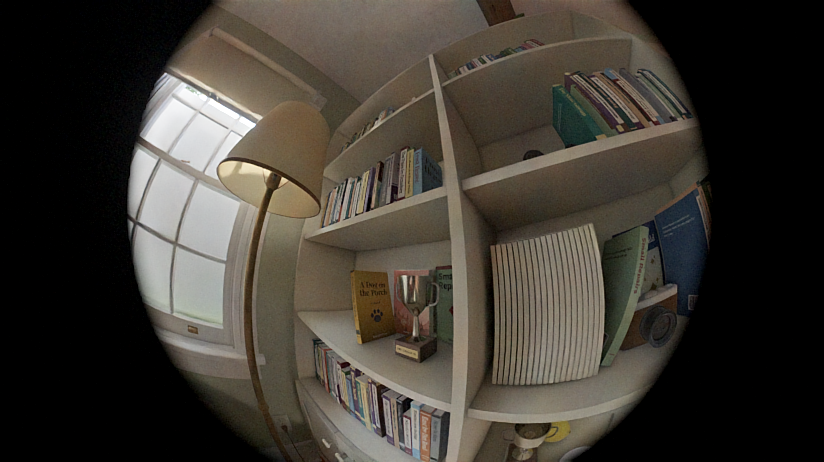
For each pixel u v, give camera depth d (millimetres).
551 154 156
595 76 144
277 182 304
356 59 729
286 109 265
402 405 178
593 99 148
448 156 237
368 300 383
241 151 171
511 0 324
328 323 402
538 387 97
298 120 278
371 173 494
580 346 97
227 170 212
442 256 499
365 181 496
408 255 576
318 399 235
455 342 141
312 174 303
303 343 400
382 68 816
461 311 153
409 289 305
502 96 351
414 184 361
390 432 144
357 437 125
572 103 180
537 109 365
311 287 526
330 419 165
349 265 714
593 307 109
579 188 196
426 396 131
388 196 399
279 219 501
